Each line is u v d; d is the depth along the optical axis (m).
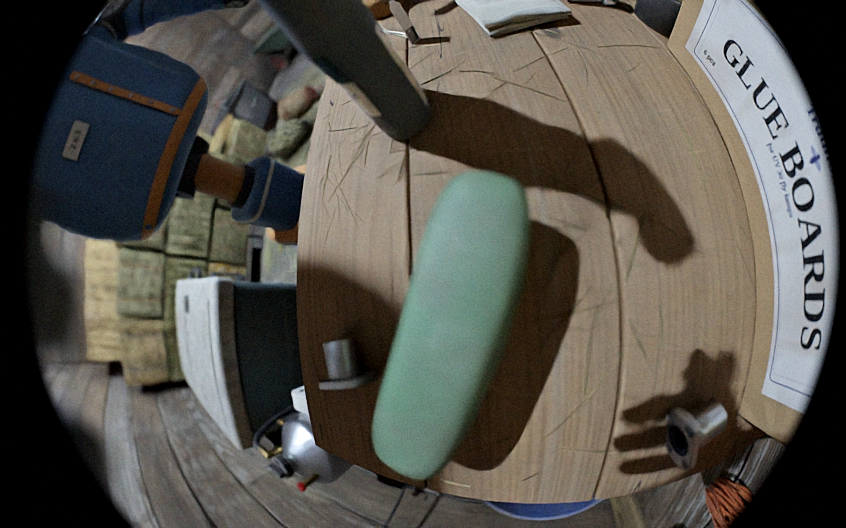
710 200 0.083
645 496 0.179
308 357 0.195
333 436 0.173
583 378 0.109
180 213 1.039
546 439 0.109
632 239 0.109
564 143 0.133
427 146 0.175
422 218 0.165
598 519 0.246
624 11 0.110
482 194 0.099
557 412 0.111
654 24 0.090
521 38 0.156
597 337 0.110
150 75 0.137
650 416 0.082
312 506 0.392
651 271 0.101
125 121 0.122
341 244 0.195
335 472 0.382
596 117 0.124
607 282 0.113
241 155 1.529
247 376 0.548
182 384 0.900
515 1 0.141
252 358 0.586
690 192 0.091
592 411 0.102
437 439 0.089
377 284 0.174
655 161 0.105
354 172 0.202
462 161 0.161
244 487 0.377
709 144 0.082
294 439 0.402
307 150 1.662
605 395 0.101
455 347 0.093
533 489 0.101
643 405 0.087
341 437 0.169
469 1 0.166
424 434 0.091
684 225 0.093
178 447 0.375
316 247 0.208
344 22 0.075
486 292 0.093
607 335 0.108
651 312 0.098
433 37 0.198
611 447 0.089
